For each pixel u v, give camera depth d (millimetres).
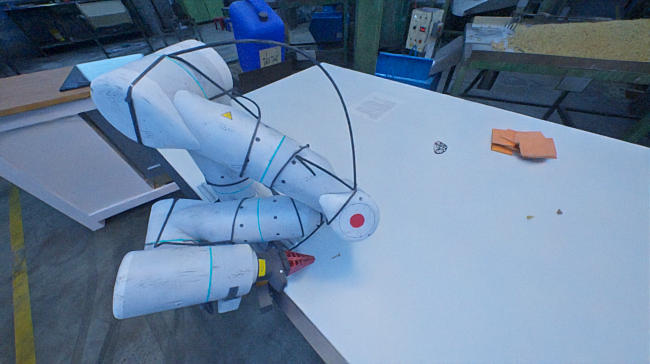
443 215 647
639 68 1108
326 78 1433
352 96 1230
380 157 846
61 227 1620
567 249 559
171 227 424
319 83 1380
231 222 432
